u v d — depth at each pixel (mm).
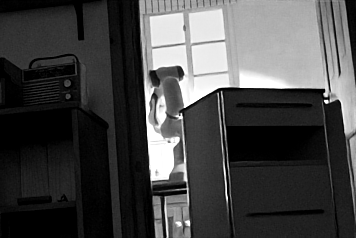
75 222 2584
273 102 2749
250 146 3113
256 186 2654
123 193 2593
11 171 2648
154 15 5392
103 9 2747
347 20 2745
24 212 2265
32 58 2750
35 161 2642
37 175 2632
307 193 2722
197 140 2887
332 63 3233
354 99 2747
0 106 2288
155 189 4154
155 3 5270
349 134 2939
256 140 3086
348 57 2792
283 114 2754
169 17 5389
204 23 5383
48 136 2652
